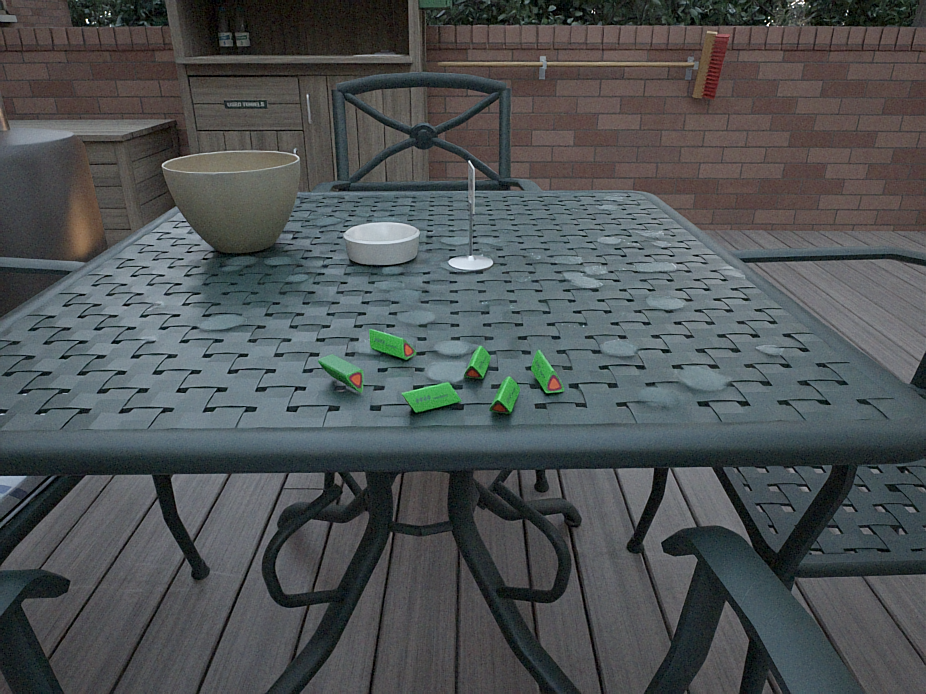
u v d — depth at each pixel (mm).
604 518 1514
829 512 741
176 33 2909
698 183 3661
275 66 2965
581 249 948
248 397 559
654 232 1020
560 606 1279
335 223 1077
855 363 614
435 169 3647
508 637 986
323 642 977
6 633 460
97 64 3438
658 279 832
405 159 3130
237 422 522
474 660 1169
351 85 1709
